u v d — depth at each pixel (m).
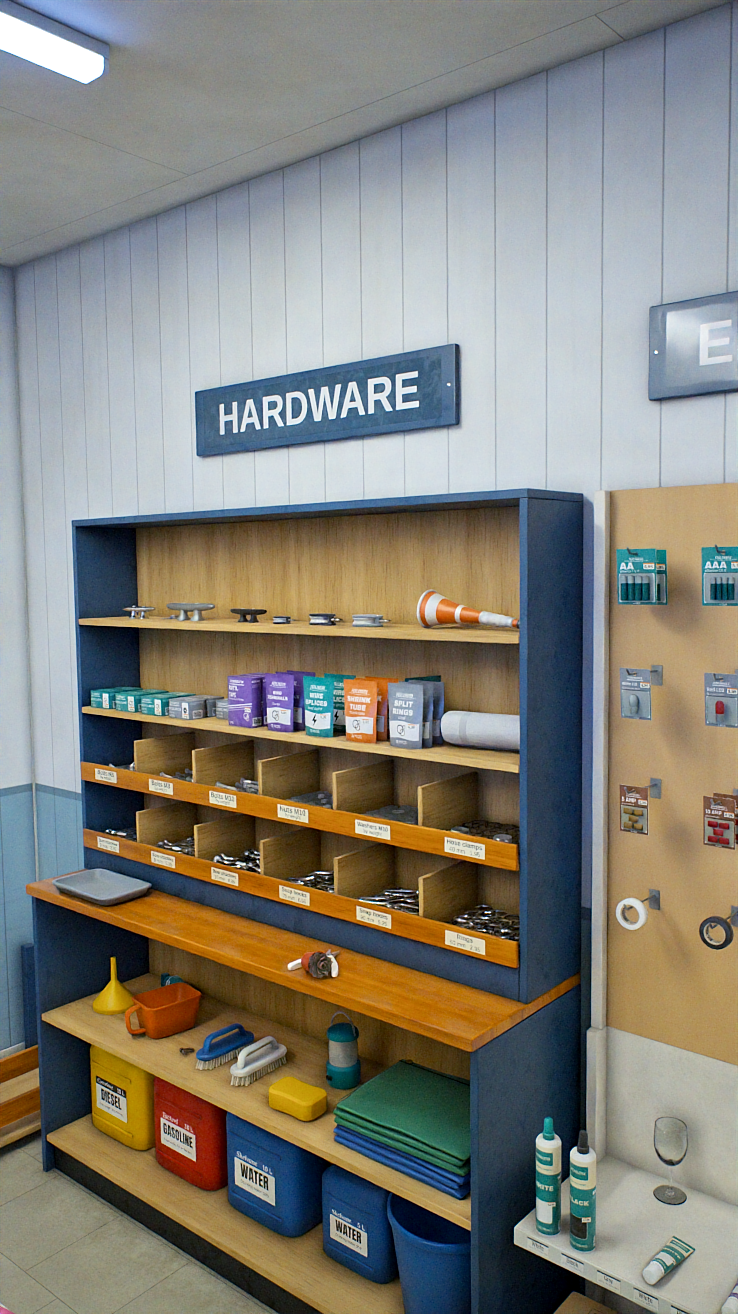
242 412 2.905
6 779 3.706
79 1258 2.734
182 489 3.129
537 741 2.149
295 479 2.818
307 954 2.354
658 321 2.096
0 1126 3.194
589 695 2.282
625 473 2.188
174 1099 2.875
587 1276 1.954
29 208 3.047
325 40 2.101
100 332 3.337
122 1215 2.914
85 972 3.202
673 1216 2.087
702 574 1.964
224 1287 2.616
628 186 2.137
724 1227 2.051
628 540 2.167
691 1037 2.155
